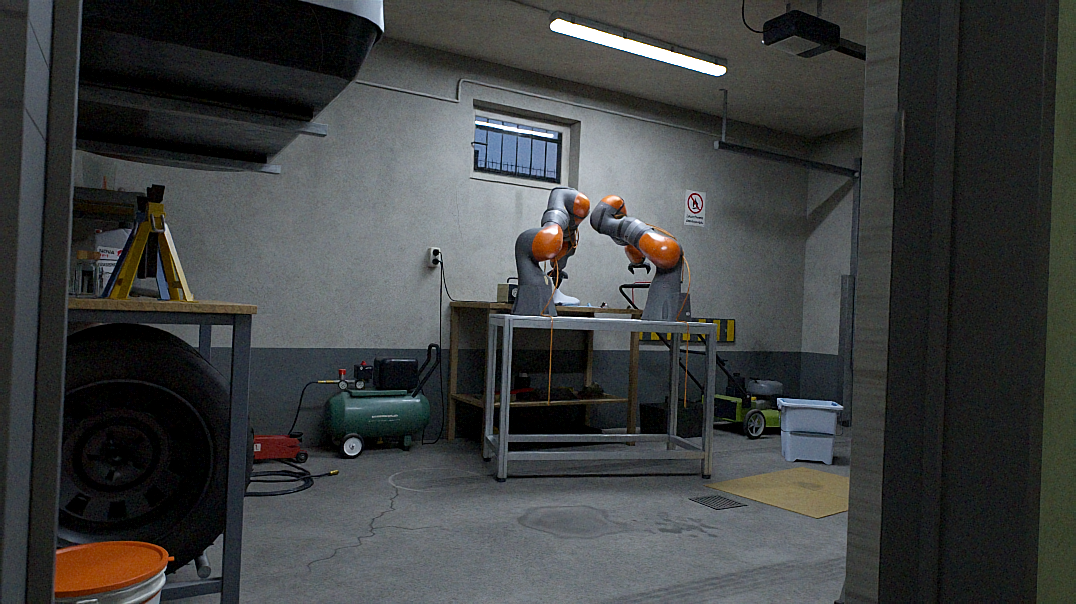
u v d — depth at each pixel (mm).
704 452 3489
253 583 1994
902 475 887
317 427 3858
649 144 5000
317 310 3848
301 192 3795
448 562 2220
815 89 4617
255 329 3689
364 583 2027
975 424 813
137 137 2334
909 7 904
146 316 1637
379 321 4025
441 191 4205
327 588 1981
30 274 352
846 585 939
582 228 4722
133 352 1700
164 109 1777
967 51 838
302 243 3802
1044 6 768
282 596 1915
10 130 309
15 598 352
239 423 1738
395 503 2843
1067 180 812
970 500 814
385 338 4045
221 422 1801
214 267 3585
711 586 2115
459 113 4255
